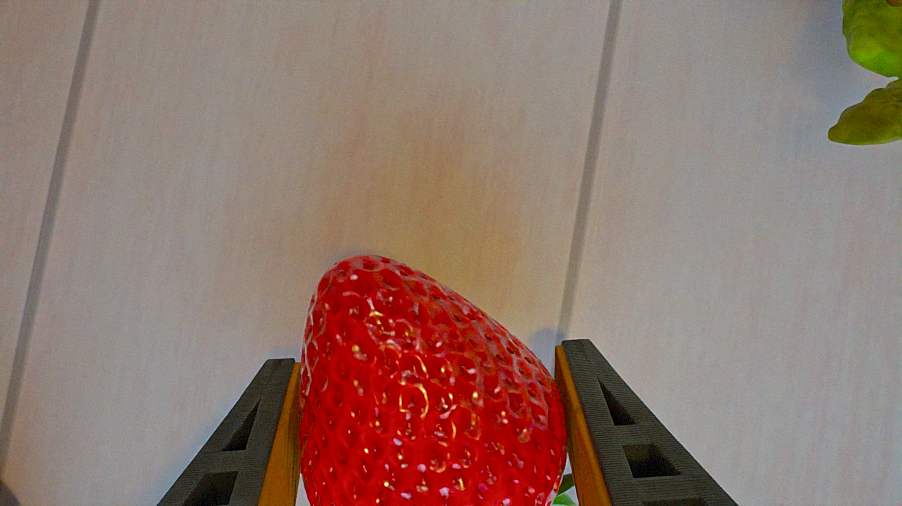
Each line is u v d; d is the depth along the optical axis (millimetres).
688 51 131
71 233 126
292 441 102
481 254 128
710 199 129
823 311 128
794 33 131
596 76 130
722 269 128
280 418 100
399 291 90
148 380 125
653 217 129
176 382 125
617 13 131
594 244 128
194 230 127
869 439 127
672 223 129
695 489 84
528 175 129
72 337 125
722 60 131
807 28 131
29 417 124
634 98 130
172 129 128
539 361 103
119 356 125
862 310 129
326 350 90
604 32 131
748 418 127
